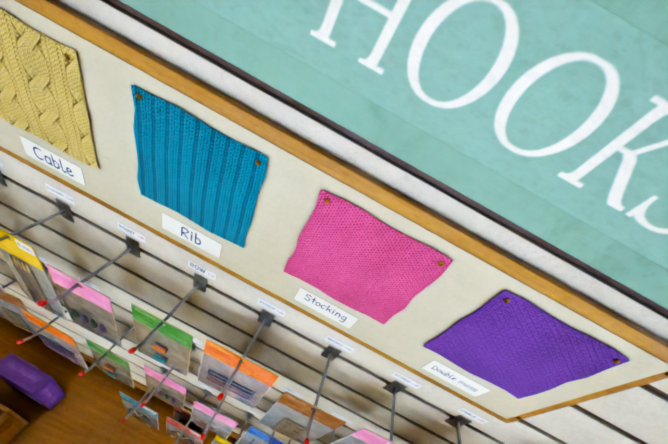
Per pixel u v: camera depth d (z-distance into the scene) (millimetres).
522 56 169
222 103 238
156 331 367
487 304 274
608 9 149
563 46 161
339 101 215
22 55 263
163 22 220
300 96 222
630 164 184
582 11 151
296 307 380
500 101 185
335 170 244
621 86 164
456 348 324
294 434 455
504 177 212
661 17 145
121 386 929
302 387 558
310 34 195
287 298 372
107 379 927
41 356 901
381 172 247
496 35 167
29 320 546
